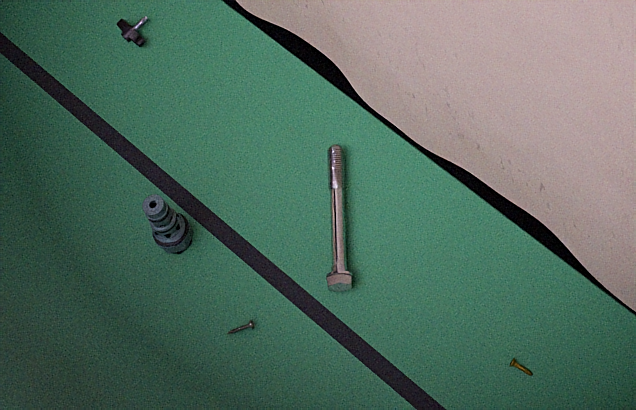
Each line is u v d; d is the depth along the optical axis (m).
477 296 0.978
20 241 1.018
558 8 0.699
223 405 0.941
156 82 1.093
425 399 0.936
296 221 1.018
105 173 1.048
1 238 1.020
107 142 1.063
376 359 0.954
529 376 0.943
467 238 1.004
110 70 1.101
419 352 0.956
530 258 0.992
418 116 0.994
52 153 1.060
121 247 1.012
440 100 0.938
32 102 1.087
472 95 0.890
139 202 1.032
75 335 0.974
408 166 1.040
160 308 0.983
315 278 0.991
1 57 1.113
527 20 0.737
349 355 0.957
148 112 1.077
